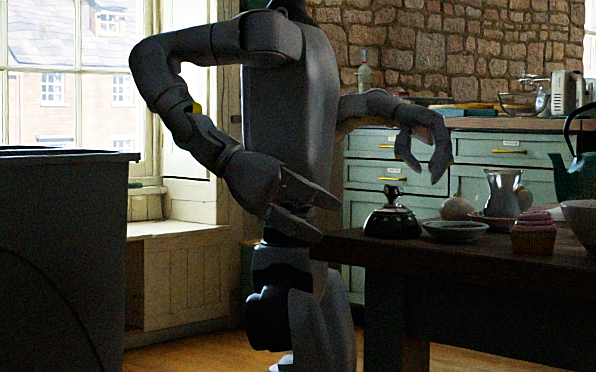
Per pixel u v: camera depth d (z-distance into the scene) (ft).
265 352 13.330
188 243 14.070
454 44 18.903
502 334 4.570
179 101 4.981
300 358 4.985
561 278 4.081
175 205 15.080
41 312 7.653
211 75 14.374
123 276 8.187
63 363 7.823
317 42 5.193
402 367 4.929
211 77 14.376
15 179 7.402
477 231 4.702
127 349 13.434
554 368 12.630
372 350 5.041
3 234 7.367
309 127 5.152
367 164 14.471
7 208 7.374
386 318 4.970
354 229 5.216
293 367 4.995
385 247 4.705
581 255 4.364
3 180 7.338
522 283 4.207
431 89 18.487
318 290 5.386
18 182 7.421
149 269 13.593
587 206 4.447
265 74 5.141
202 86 14.528
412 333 4.924
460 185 5.519
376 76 17.266
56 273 7.698
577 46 22.340
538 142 12.574
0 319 7.421
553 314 4.387
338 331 5.733
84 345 7.956
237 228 14.851
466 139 13.311
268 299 5.062
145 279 13.552
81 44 14.269
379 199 14.344
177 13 14.872
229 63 5.030
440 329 4.807
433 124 5.686
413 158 5.724
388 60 17.497
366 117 5.885
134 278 13.680
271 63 4.968
